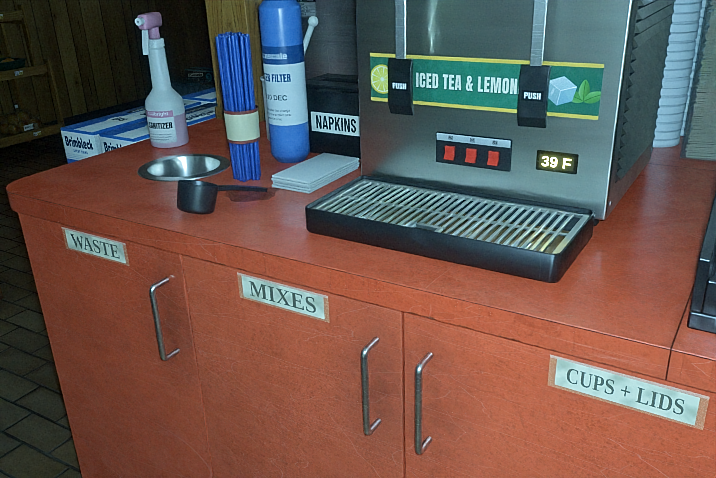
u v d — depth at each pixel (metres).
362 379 0.957
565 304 0.822
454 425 0.950
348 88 1.353
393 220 0.991
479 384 0.902
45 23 5.124
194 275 1.129
